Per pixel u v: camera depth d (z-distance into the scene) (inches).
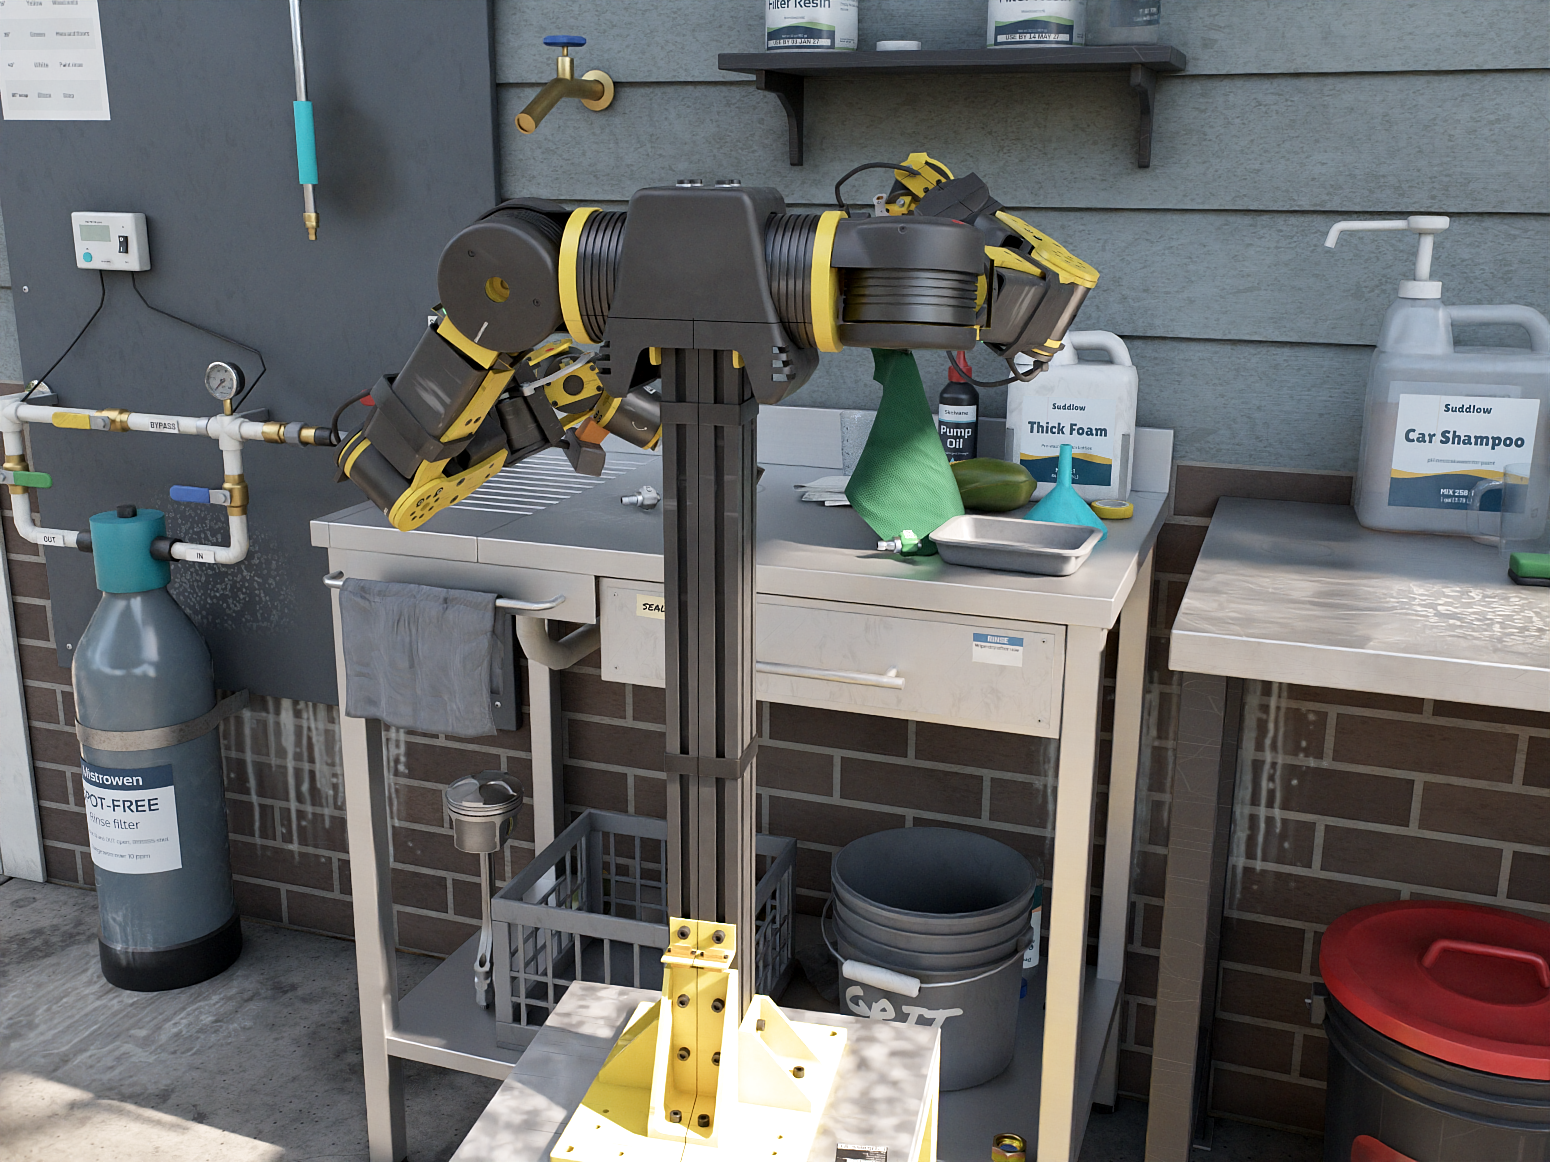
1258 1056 81.28
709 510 46.38
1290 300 71.74
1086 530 62.98
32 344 96.40
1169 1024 58.24
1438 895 76.03
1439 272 69.44
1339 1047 63.25
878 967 69.00
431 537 66.49
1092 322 74.93
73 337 95.19
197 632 93.09
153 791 91.20
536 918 71.88
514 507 71.36
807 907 88.38
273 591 94.77
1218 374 73.79
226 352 91.62
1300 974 79.38
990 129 74.55
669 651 47.87
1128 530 67.58
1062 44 67.38
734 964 50.17
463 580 66.57
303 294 88.81
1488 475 65.54
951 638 59.96
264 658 96.29
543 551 64.76
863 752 84.76
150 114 89.32
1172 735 78.57
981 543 60.26
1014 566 60.35
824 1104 51.95
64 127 91.57
